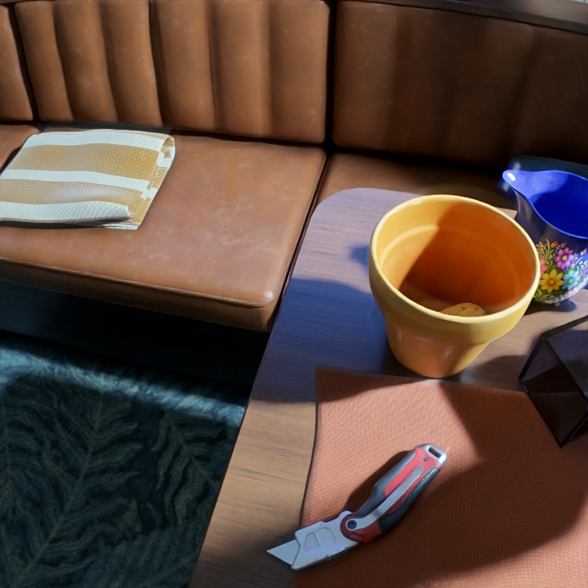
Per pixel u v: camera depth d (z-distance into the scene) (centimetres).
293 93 112.8
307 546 40.8
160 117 125.2
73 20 110.5
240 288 98.3
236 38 106.7
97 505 116.5
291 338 55.0
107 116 127.2
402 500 42.2
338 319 56.4
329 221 65.5
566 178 52.5
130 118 125.7
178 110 121.1
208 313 103.3
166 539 111.9
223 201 112.4
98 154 115.3
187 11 105.0
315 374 52.2
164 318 111.8
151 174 112.7
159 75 118.0
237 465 46.7
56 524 113.3
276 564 41.2
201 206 111.8
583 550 40.4
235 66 110.8
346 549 40.3
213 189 114.9
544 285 51.9
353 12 98.9
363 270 60.5
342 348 54.1
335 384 51.5
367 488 45.0
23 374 138.8
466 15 94.6
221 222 108.2
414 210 49.0
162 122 126.2
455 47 98.5
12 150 129.9
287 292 58.8
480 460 46.2
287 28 103.4
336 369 52.5
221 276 99.8
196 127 124.1
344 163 119.9
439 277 54.2
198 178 117.4
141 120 125.4
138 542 111.3
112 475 121.2
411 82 104.9
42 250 105.7
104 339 125.7
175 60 112.7
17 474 120.7
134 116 125.0
